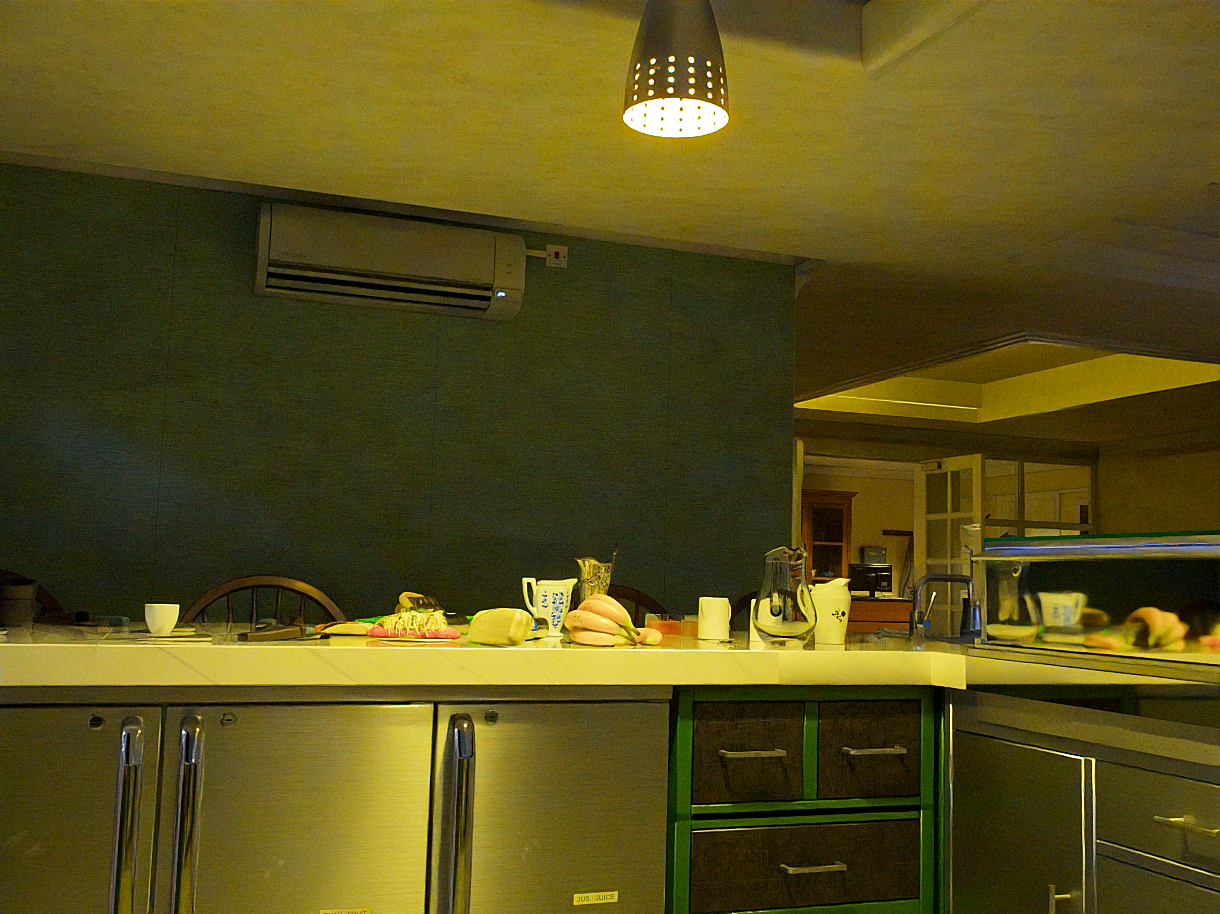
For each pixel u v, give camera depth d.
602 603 2.466
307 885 2.167
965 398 9.183
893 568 13.919
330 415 4.269
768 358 4.889
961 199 3.349
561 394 4.571
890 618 11.270
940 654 2.590
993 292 5.160
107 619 2.687
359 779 2.214
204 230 4.176
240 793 2.142
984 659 2.452
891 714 2.608
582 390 4.602
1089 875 2.181
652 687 2.432
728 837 2.454
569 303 4.615
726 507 4.766
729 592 4.739
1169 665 2.020
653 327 4.726
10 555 3.882
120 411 4.033
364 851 2.206
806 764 2.529
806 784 2.525
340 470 4.264
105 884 2.055
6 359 3.928
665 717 2.429
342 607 4.225
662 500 4.675
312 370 4.261
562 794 2.343
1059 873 2.252
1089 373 8.159
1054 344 6.059
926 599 9.484
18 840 2.016
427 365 4.404
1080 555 2.180
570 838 2.341
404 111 2.829
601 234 4.669
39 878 2.022
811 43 2.389
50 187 4.019
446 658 2.258
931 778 2.628
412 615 2.475
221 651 2.123
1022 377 8.806
